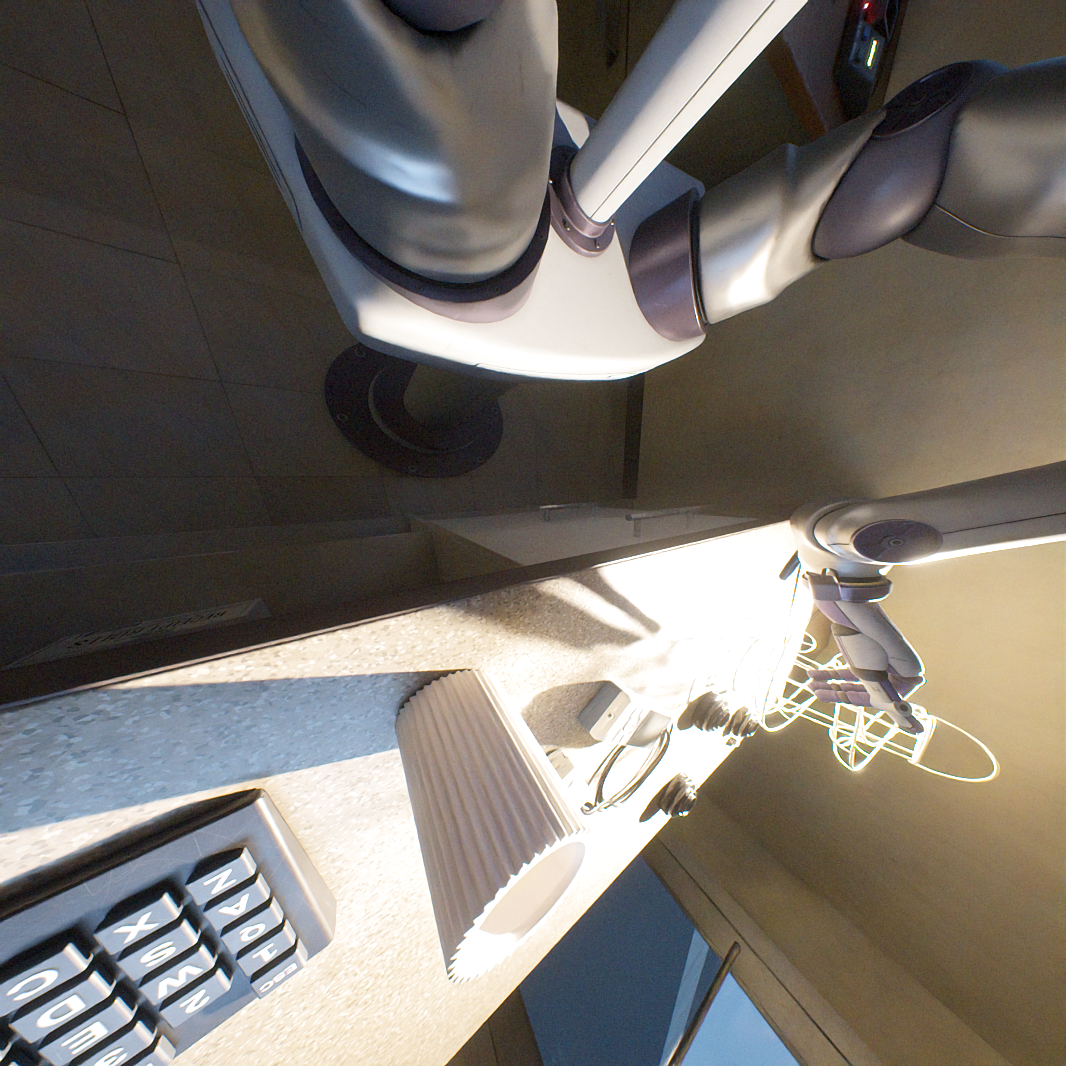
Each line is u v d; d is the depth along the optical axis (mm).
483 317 235
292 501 811
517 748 125
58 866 101
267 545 730
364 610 147
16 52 476
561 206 249
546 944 334
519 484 1198
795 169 235
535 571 207
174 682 106
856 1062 801
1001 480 185
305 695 131
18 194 505
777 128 563
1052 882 683
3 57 472
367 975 193
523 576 196
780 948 1004
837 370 805
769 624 515
